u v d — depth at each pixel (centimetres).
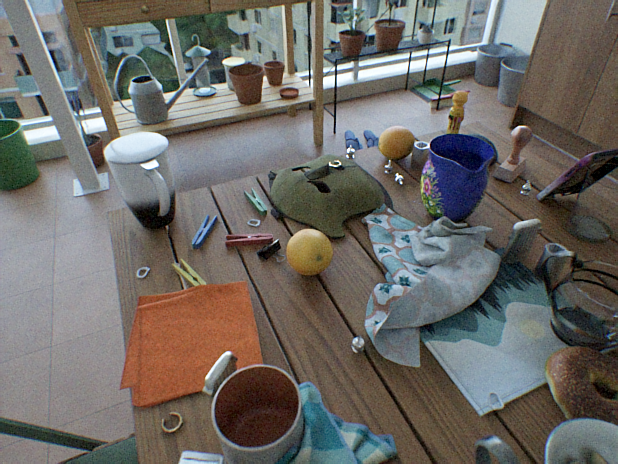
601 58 191.5
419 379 48.2
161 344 51.7
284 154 231.9
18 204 200.2
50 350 138.6
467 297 54.2
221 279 60.4
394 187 77.1
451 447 42.5
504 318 54.2
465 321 53.9
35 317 149.0
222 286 57.8
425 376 48.4
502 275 59.8
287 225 69.6
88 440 72.4
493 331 52.7
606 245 64.6
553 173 79.9
